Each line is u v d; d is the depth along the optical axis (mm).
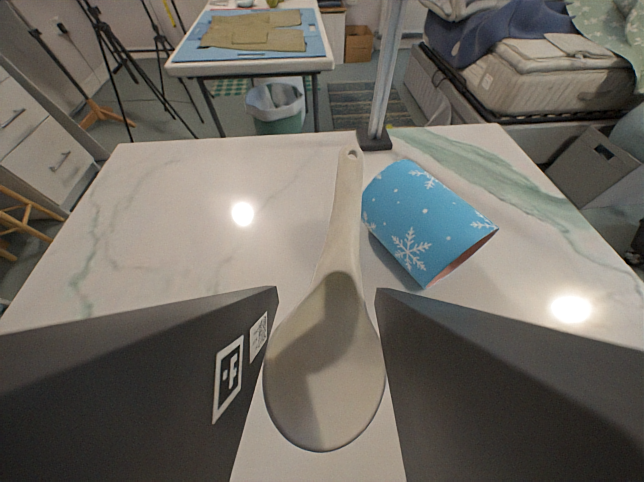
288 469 187
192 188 365
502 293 271
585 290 273
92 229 320
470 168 395
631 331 248
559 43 1212
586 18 1289
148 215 334
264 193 360
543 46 1214
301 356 93
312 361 94
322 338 98
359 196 109
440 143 434
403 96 2221
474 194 360
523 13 1220
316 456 192
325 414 84
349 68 2574
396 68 2579
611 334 246
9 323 250
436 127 464
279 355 88
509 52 1211
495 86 1291
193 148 423
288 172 387
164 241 310
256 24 999
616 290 273
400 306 66
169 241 310
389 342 78
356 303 97
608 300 266
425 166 397
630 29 1148
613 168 1248
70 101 1934
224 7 1219
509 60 1215
